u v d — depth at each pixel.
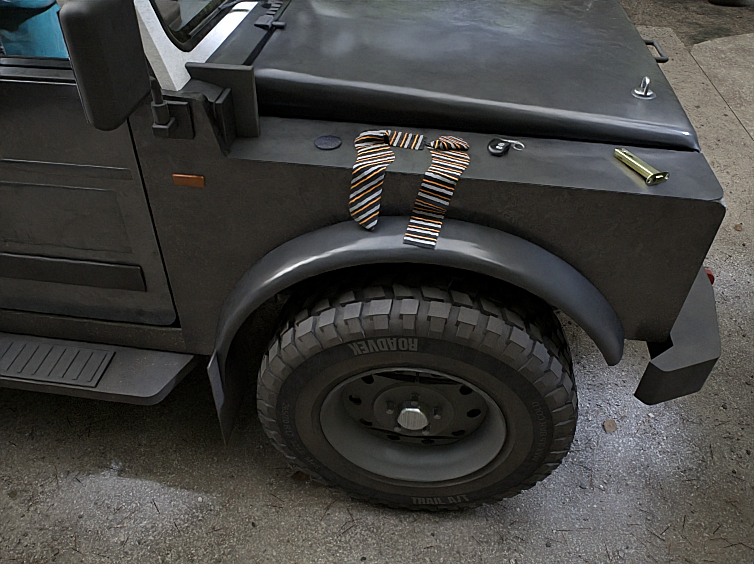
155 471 1.898
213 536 1.746
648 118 1.363
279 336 1.498
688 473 1.938
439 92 1.367
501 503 1.849
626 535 1.778
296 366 1.435
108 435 1.991
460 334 1.303
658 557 1.728
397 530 1.776
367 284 1.397
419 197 1.264
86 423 2.024
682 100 4.096
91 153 1.301
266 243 1.404
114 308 1.608
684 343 1.463
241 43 1.443
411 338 1.327
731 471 1.946
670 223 1.242
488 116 1.361
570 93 1.420
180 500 1.827
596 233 1.280
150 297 1.565
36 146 1.305
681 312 1.546
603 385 2.207
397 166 1.260
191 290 1.531
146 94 1.049
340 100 1.378
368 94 1.366
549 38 1.654
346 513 1.812
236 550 1.717
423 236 1.269
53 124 1.264
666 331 1.431
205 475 1.893
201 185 1.313
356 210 1.289
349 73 1.394
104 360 1.663
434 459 1.699
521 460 1.567
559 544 1.754
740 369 2.279
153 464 1.916
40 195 1.388
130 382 1.619
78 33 0.864
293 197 1.313
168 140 1.258
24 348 1.687
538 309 1.464
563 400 1.417
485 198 1.258
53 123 1.263
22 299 1.629
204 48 1.340
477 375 1.384
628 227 1.261
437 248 1.256
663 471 1.942
